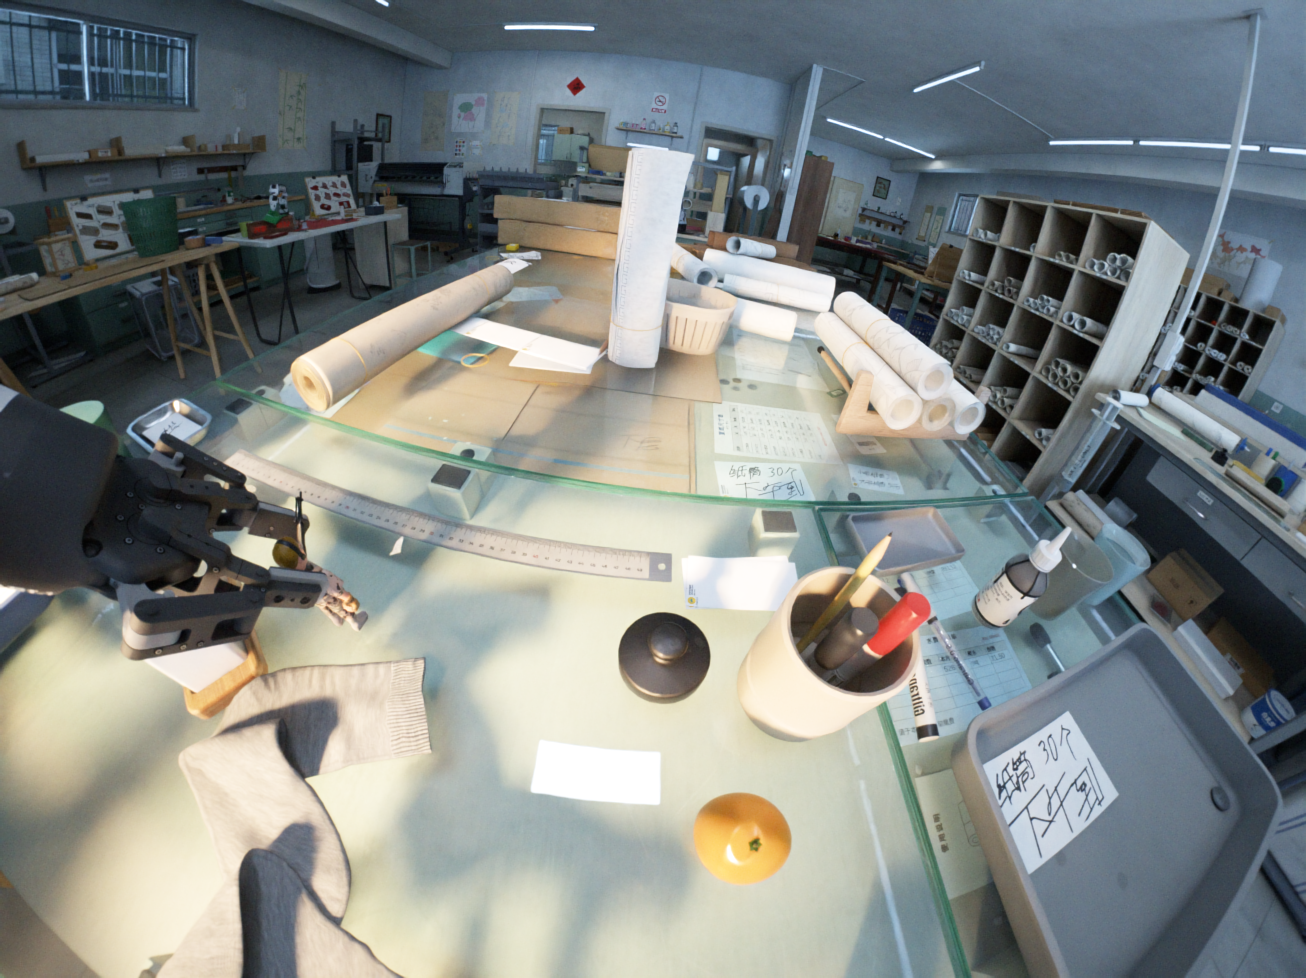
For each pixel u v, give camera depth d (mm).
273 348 388
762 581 282
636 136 4636
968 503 410
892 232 8421
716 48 3606
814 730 145
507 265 776
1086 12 1111
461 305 587
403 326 446
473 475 337
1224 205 786
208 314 878
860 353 582
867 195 8023
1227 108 946
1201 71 886
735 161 7606
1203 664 414
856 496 415
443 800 106
